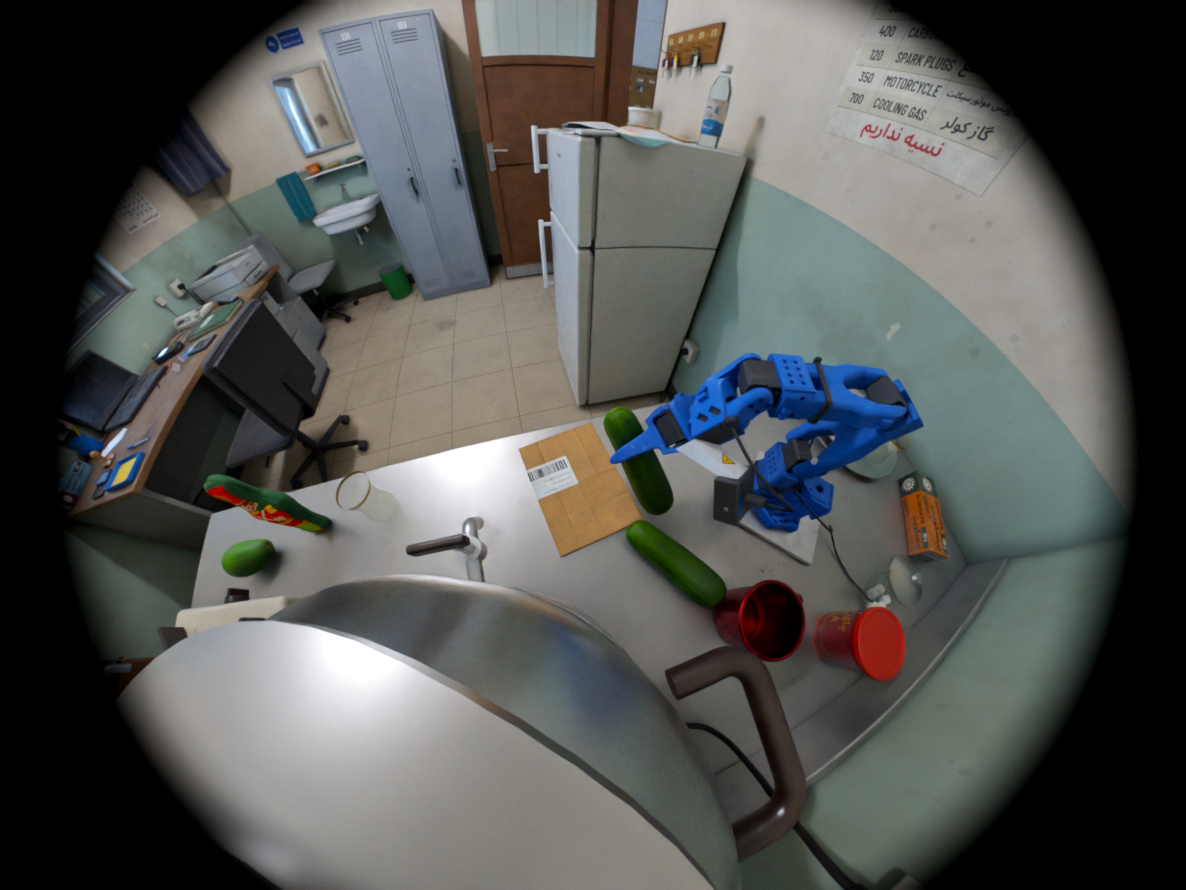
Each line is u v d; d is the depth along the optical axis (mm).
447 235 1669
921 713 168
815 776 168
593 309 991
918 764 123
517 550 349
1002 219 194
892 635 230
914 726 160
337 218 1297
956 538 377
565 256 933
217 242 990
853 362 556
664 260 870
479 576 212
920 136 238
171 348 684
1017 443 260
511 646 66
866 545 368
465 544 192
